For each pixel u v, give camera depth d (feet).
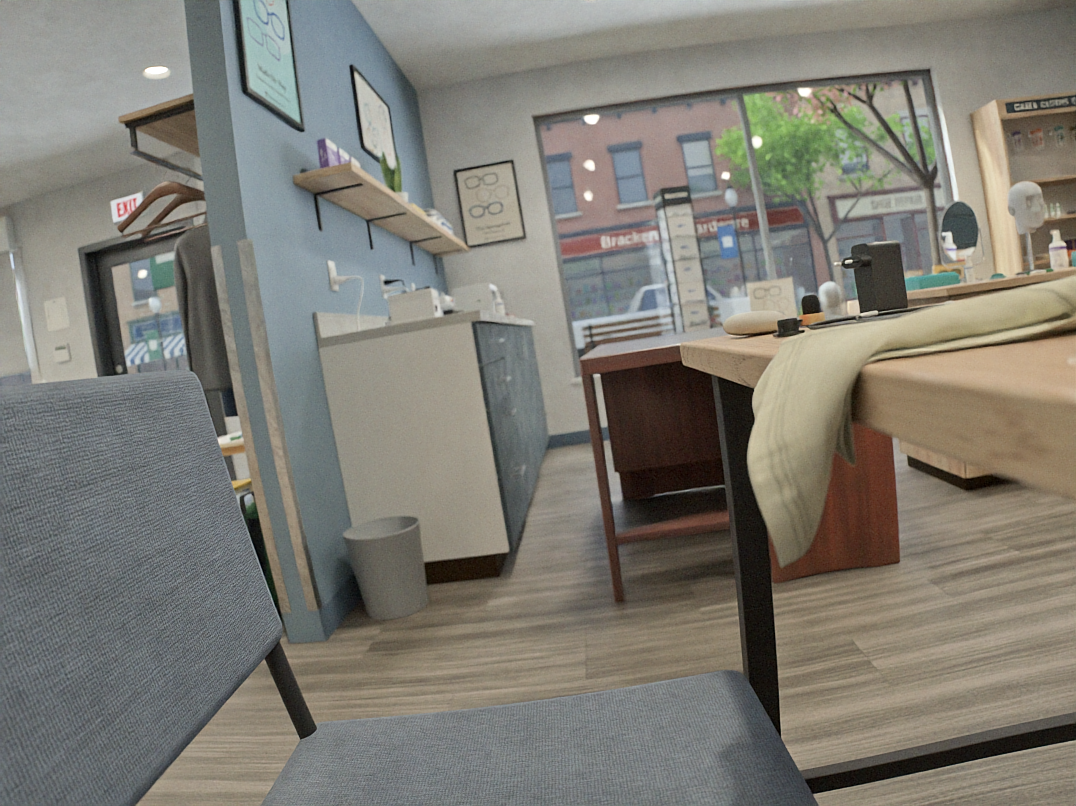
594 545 8.230
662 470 10.014
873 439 5.793
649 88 15.069
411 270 12.537
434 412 7.484
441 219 14.130
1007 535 5.838
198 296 8.139
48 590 1.054
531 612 6.451
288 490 6.284
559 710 1.828
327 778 1.619
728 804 1.300
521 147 15.424
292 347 6.827
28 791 0.884
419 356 7.439
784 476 0.980
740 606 2.737
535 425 12.565
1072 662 3.670
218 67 5.962
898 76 14.805
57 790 0.933
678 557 7.280
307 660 5.986
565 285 15.926
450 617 6.629
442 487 7.556
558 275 15.641
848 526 5.904
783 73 14.782
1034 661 3.787
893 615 4.904
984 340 0.891
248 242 6.106
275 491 6.301
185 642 1.401
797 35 14.659
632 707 1.777
